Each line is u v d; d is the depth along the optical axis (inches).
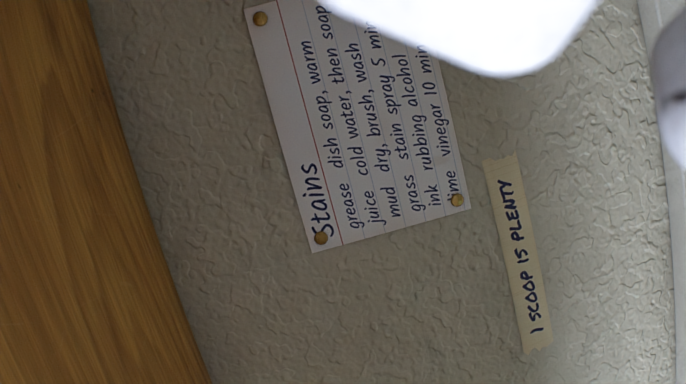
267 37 9.65
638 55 10.55
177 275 10.36
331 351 11.03
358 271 10.75
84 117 7.97
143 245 9.20
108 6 9.24
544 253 11.15
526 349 11.53
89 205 7.42
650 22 9.99
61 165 6.83
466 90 10.30
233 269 10.46
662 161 11.08
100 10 9.24
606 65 10.51
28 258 5.45
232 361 10.84
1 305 4.71
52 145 6.69
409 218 10.61
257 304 10.66
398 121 10.22
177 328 9.71
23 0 6.54
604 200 11.08
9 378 4.48
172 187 10.03
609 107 10.69
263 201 10.27
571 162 10.83
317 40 9.77
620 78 10.60
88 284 6.74
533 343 11.52
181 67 9.63
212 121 9.88
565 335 11.61
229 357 10.81
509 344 11.48
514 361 11.58
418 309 11.06
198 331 10.63
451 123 10.34
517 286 11.19
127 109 9.65
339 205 10.41
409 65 10.04
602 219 11.16
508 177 10.70
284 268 10.57
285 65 9.79
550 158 10.76
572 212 11.04
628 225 11.27
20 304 5.05
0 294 4.75
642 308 11.75
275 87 9.85
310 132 10.08
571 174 10.88
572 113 10.63
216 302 10.56
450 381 11.49
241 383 10.96
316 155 10.17
